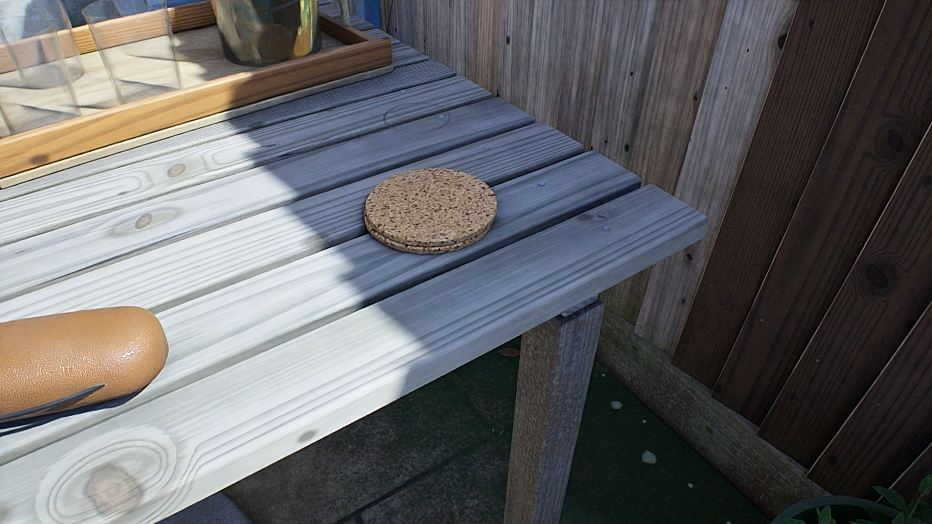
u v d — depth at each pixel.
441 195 0.473
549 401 0.576
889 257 0.729
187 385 0.340
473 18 1.288
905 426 0.786
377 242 0.446
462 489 1.096
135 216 0.468
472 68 1.358
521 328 0.399
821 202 0.780
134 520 0.287
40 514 0.277
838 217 0.772
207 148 0.553
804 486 0.962
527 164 0.536
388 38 0.670
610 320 1.255
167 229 0.455
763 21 0.769
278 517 1.047
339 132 0.579
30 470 0.295
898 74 0.652
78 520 0.275
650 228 0.463
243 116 0.605
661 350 1.163
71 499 0.284
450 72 0.696
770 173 0.832
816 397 0.892
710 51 0.855
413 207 0.460
